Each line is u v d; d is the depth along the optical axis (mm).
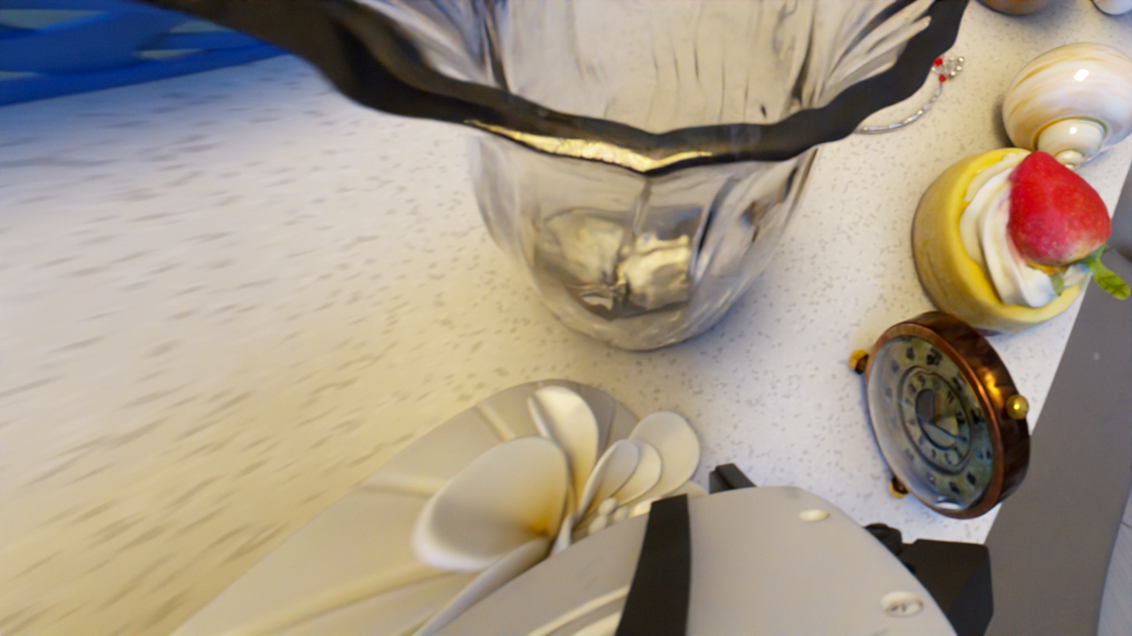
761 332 223
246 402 169
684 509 99
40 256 173
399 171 191
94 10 170
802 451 212
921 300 256
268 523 165
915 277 259
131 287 173
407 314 179
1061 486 508
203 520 164
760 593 76
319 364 172
